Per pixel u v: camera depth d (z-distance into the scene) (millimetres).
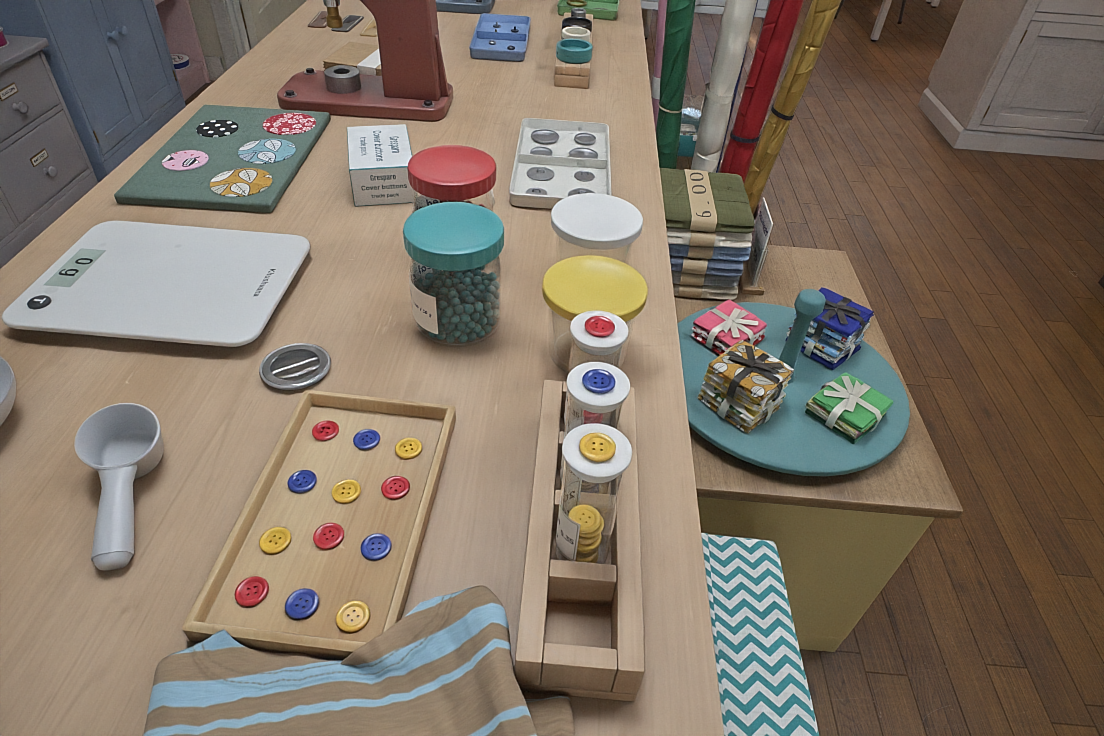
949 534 1587
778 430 1058
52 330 576
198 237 683
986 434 1829
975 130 3114
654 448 535
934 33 4473
